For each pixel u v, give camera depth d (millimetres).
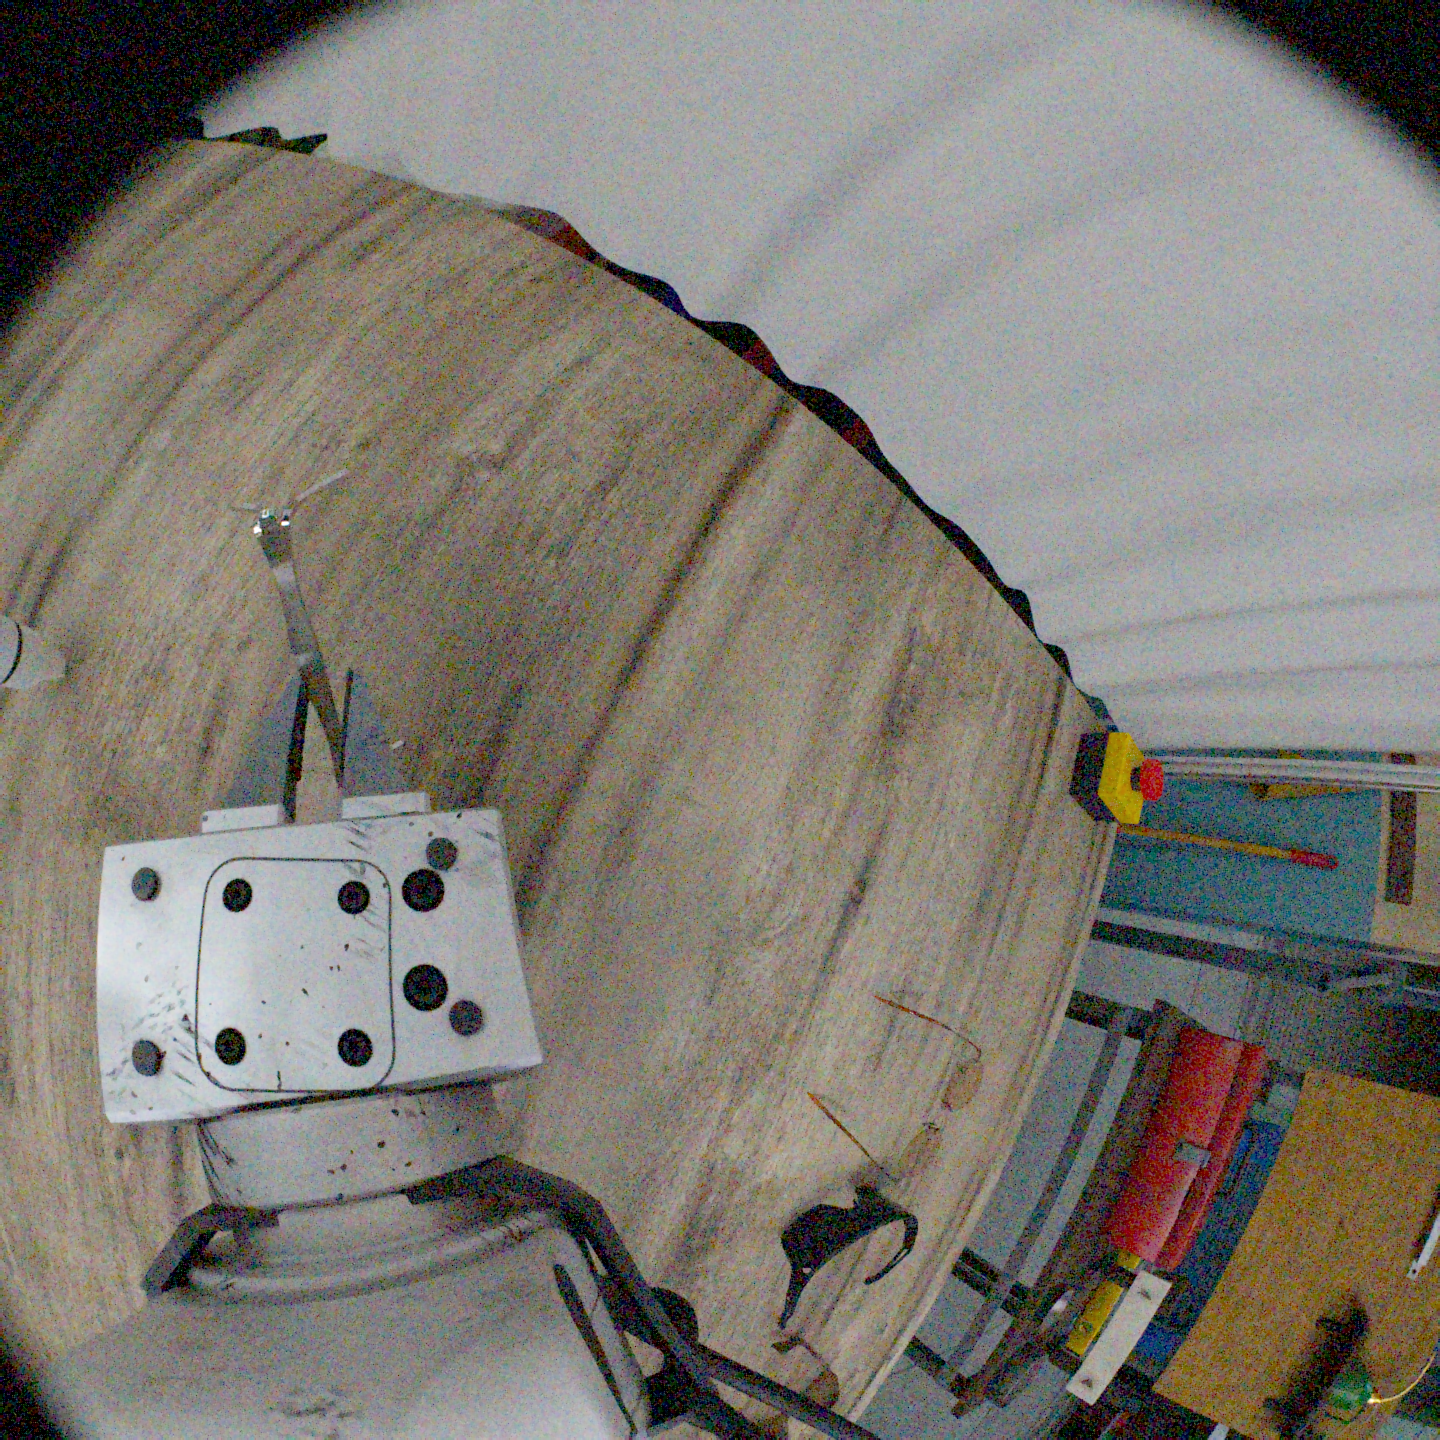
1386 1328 325
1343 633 260
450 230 157
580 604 247
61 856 106
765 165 144
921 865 390
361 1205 59
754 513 293
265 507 152
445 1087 82
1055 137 88
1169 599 340
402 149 104
